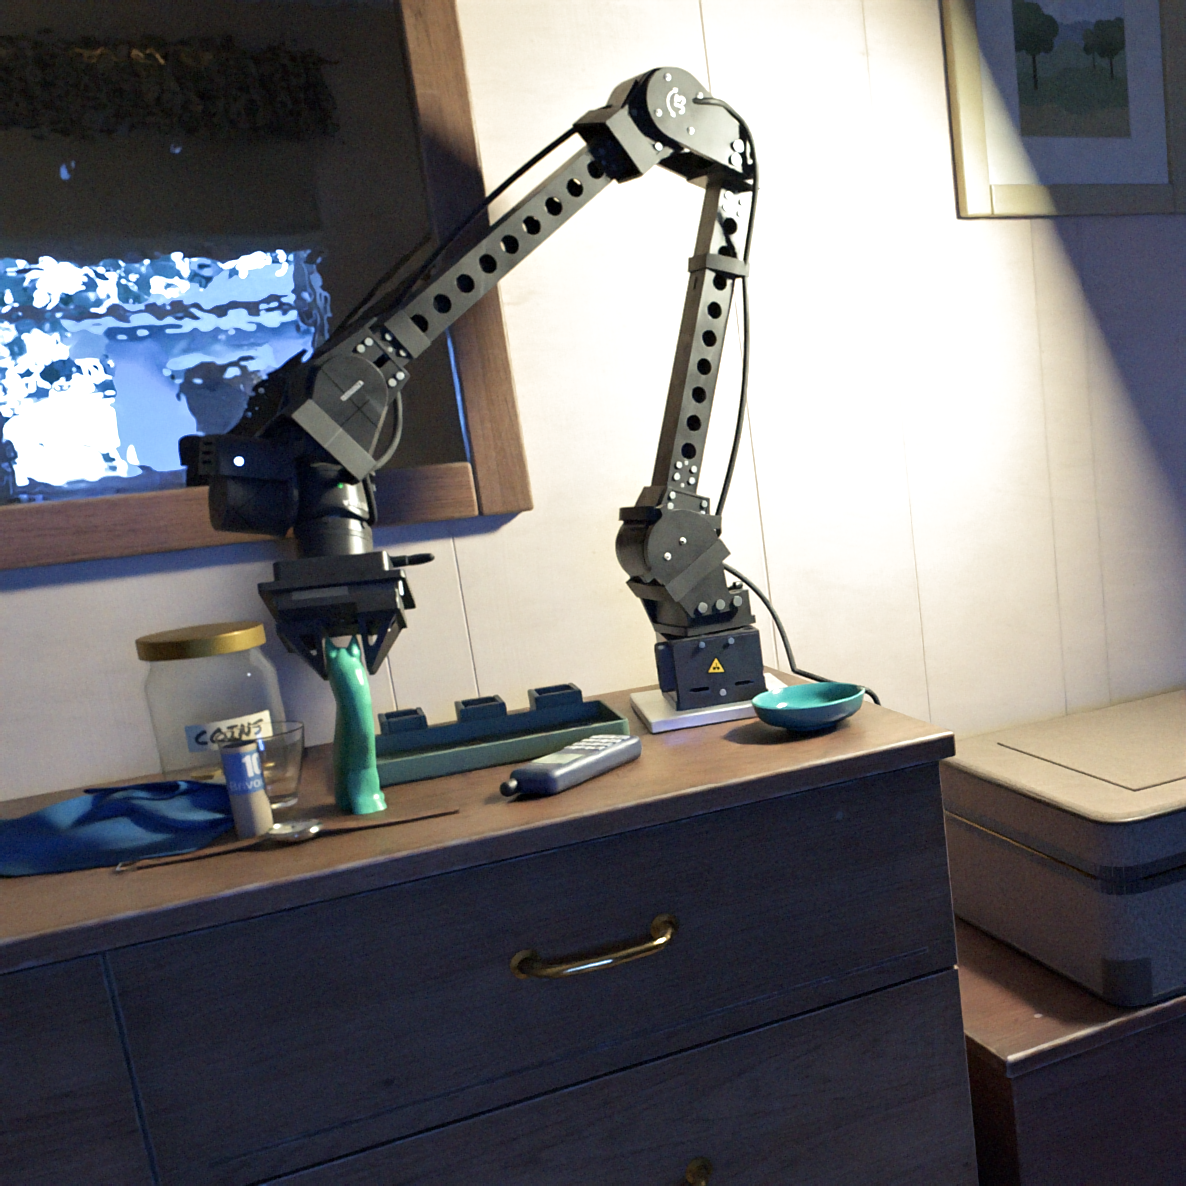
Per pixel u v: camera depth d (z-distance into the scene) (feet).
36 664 4.324
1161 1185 4.968
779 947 4.075
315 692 4.732
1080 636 6.279
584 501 5.092
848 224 5.448
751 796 3.920
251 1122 3.422
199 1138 3.368
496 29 4.719
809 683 5.057
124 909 3.203
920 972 4.331
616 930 3.819
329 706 4.761
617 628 5.220
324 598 3.730
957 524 5.882
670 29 5.005
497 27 4.720
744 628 4.669
